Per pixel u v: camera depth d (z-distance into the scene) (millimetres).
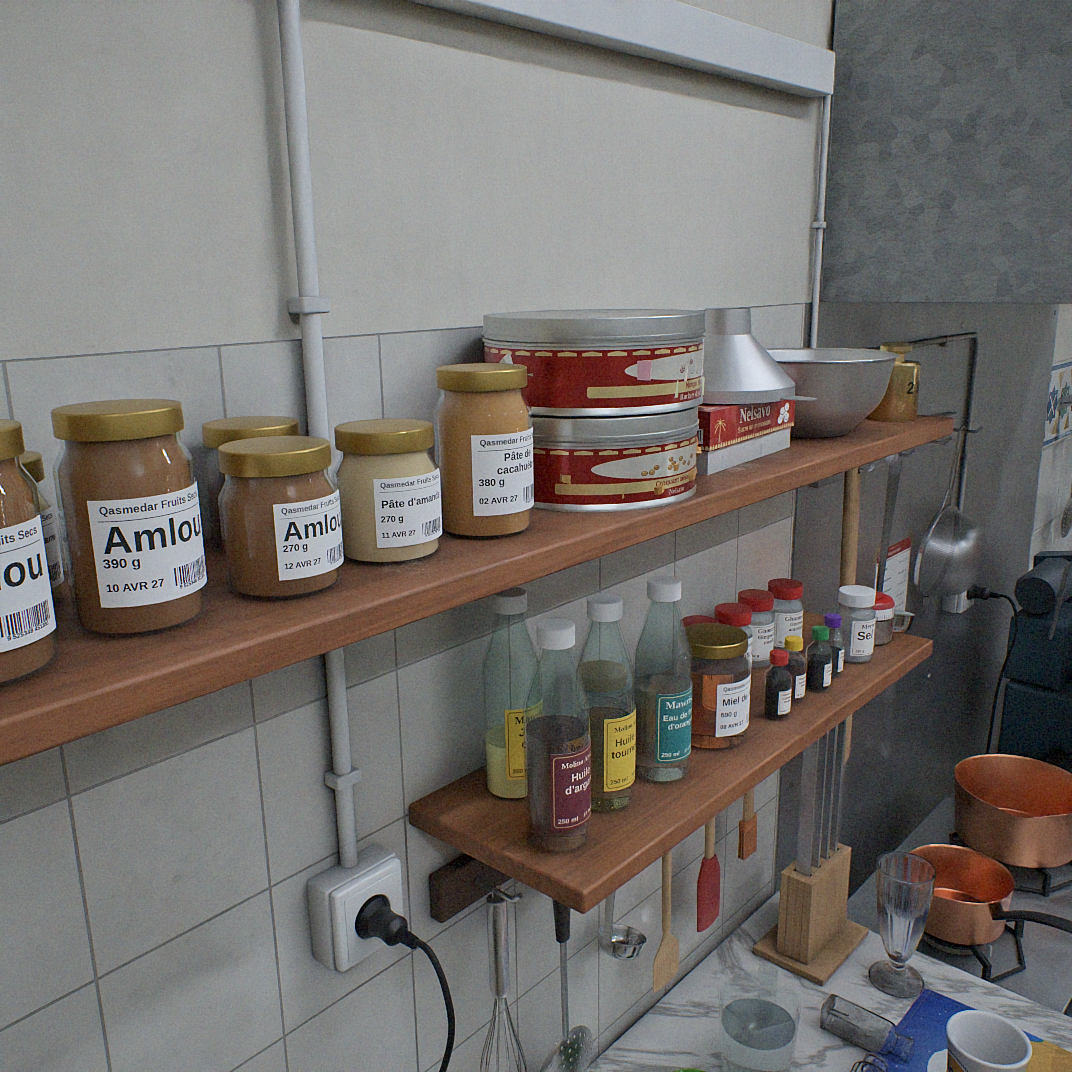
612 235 1049
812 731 1094
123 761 721
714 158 1164
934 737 2093
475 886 1014
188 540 545
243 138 720
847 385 1072
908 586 1837
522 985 1134
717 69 1100
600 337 766
